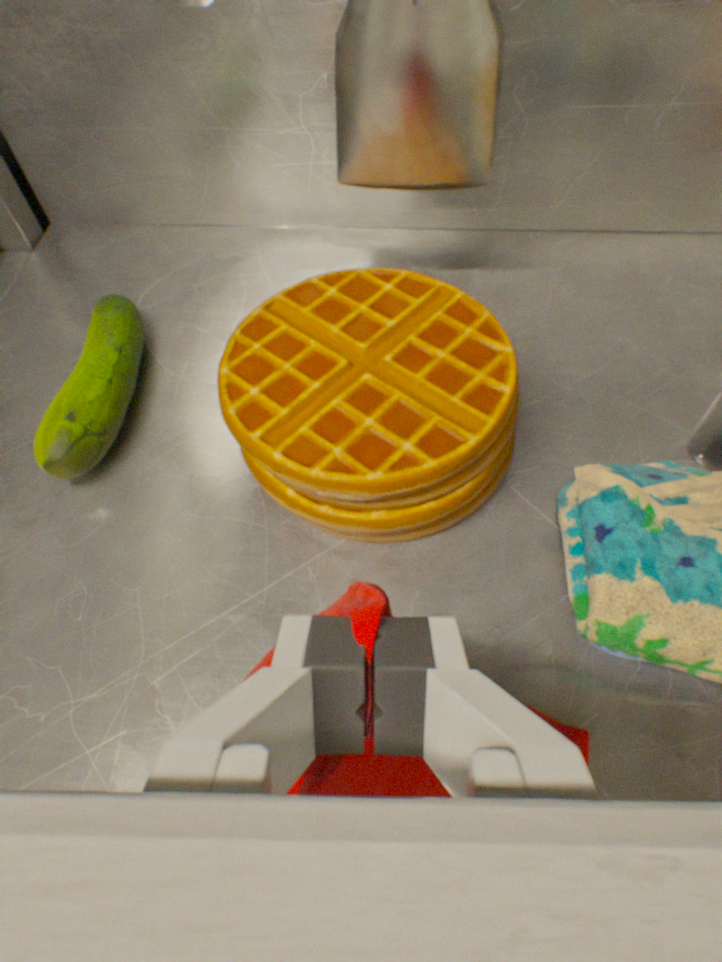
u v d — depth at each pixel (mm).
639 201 494
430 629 100
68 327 486
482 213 516
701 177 472
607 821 56
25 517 386
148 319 486
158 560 364
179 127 480
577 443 396
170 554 365
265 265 517
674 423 402
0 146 540
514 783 69
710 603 276
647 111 436
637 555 285
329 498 326
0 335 484
